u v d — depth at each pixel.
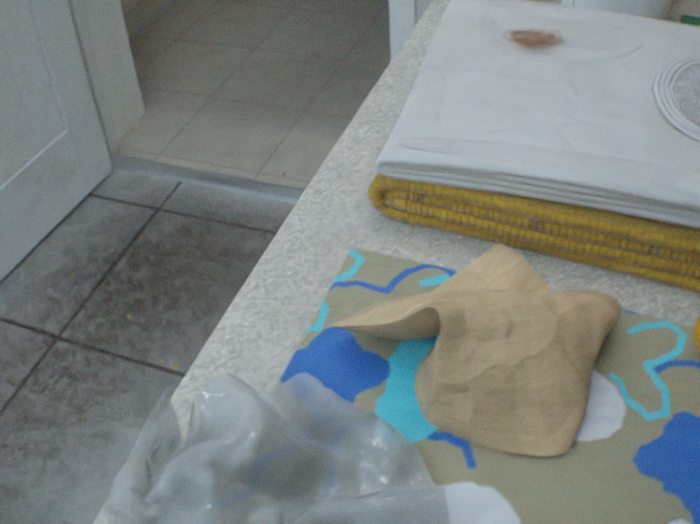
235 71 2.557
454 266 0.580
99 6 2.087
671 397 0.485
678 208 0.516
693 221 0.516
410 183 0.581
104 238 2.027
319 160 2.191
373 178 0.655
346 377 0.515
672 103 0.581
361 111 0.725
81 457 1.568
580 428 0.475
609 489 0.444
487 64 0.647
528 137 0.569
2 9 1.680
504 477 0.456
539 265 0.575
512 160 0.551
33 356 1.758
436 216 0.596
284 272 0.586
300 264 0.591
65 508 1.486
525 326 0.451
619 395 0.490
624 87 0.609
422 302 0.473
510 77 0.631
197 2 2.950
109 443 1.589
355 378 0.514
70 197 2.077
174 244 1.988
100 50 2.143
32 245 1.995
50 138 1.955
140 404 1.655
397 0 1.549
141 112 2.406
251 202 2.086
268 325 0.551
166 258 1.954
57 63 1.886
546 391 0.454
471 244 0.594
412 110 0.609
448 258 0.586
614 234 0.542
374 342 0.533
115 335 1.788
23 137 1.869
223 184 2.136
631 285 0.556
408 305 0.482
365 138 0.695
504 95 0.612
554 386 0.454
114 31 2.179
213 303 1.843
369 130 0.703
